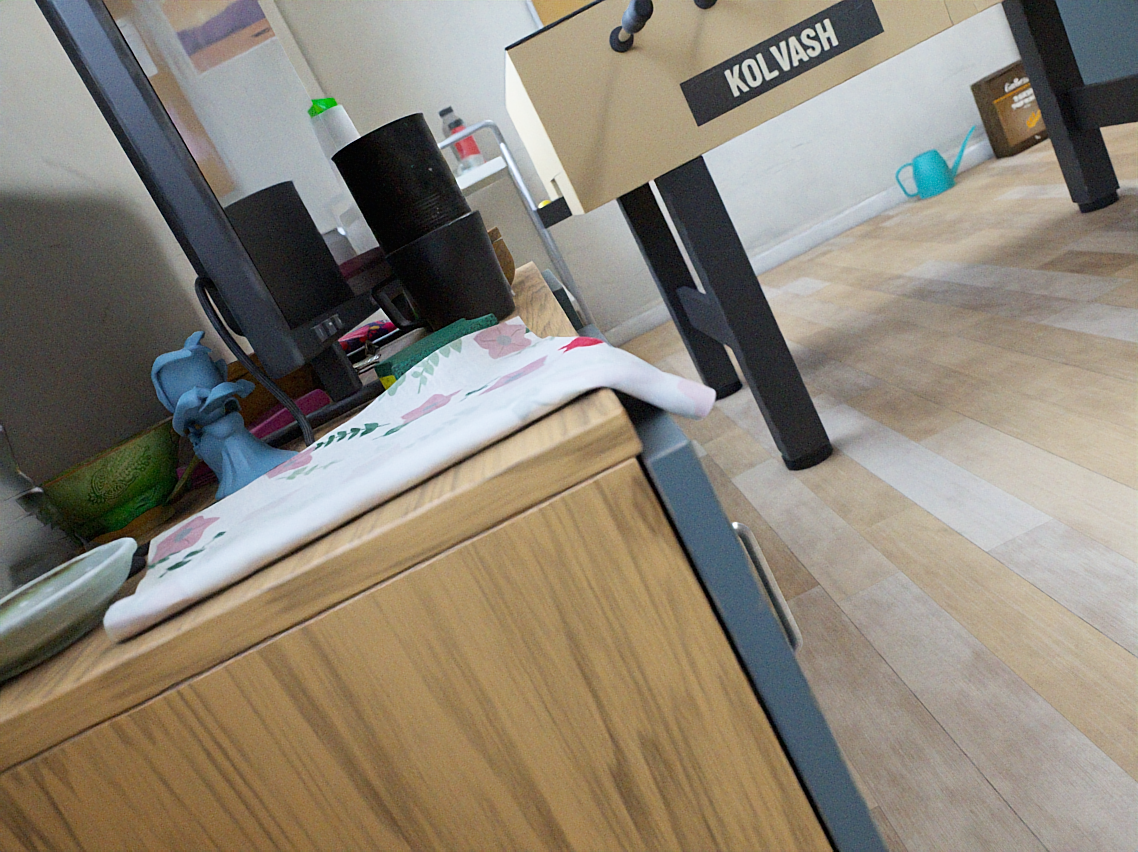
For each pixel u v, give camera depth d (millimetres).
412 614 323
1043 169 2976
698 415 362
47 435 714
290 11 3312
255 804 334
